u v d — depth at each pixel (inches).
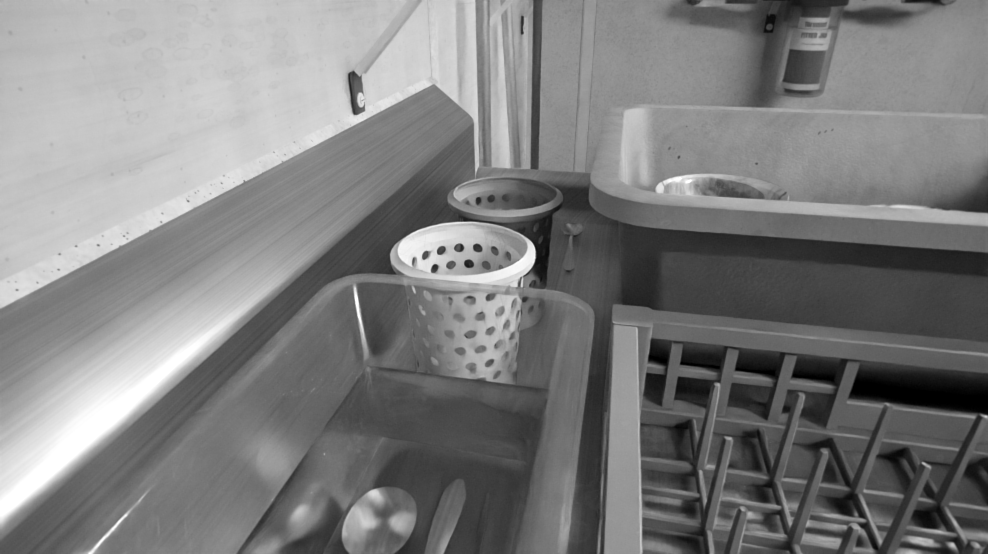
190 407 12.22
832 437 17.32
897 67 56.54
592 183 18.60
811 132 28.00
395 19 21.93
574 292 26.50
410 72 29.93
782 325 16.58
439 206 28.29
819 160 28.33
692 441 17.26
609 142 23.10
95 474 10.02
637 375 14.58
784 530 14.65
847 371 16.47
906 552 14.37
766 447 16.93
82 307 11.40
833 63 57.59
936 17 54.09
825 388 16.95
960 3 53.23
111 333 11.43
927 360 15.62
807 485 13.32
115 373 10.97
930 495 15.49
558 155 67.92
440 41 34.22
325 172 19.96
